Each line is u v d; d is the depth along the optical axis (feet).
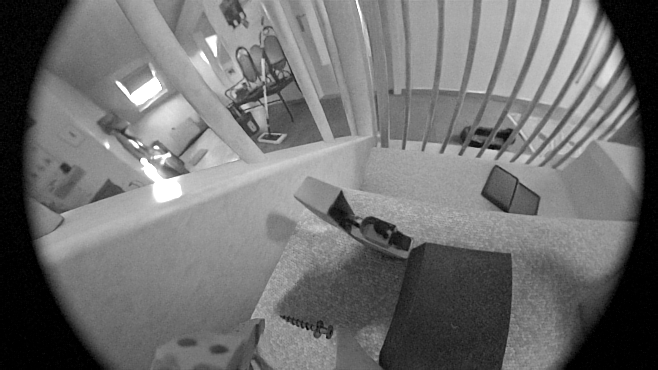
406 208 0.346
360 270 0.273
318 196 0.179
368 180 1.124
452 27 2.106
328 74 5.122
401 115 3.502
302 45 4.223
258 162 0.348
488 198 0.662
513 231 0.185
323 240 0.349
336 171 0.652
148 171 3.444
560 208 0.333
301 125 4.682
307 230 0.381
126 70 3.035
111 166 1.706
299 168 0.406
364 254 0.297
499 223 0.216
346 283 0.260
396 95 4.334
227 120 0.255
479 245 0.210
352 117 0.985
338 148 0.650
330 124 4.167
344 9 0.594
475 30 0.443
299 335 0.190
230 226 0.220
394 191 0.989
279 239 0.348
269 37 4.066
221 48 9.685
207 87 0.205
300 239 0.366
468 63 0.615
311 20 3.539
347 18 0.637
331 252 0.321
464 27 1.948
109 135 2.086
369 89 1.070
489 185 0.692
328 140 0.718
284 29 0.334
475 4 0.337
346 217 0.264
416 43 2.875
